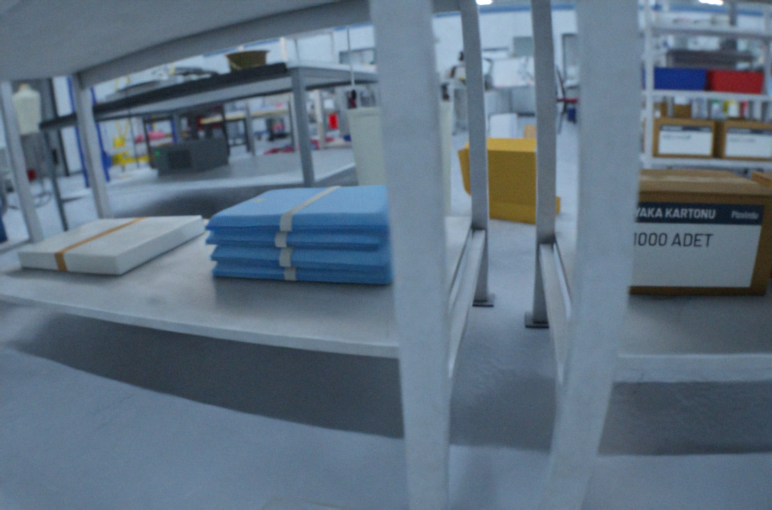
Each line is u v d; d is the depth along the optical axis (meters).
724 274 0.537
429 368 0.382
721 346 0.435
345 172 2.072
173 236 1.039
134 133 8.938
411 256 0.351
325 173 1.916
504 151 1.651
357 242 0.712
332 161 2.317
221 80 1.681
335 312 0.642
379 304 0.655
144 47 1.119
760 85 1.981
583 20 0.257
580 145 0.310
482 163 0.985
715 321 0.488
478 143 0.972
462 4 0.876
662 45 3.737
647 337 0.483
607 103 0.270
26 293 0.817
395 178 0.334
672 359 0.438
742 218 0.505
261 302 0.696
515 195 1.721
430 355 0.377
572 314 0.348
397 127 0.320
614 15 0.248
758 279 0.521
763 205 0.489
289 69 1.614
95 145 1.356
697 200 0.520
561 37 9.879
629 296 0.590
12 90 8.343
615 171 0.283
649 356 0.446
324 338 0.571
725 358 0.416
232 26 1.054
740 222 0.507
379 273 0.723
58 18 0.662
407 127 0.318
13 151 1.256
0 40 0.673
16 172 1.279
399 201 0.339
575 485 0.381
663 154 2.302
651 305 0.556
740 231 0.511
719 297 0.545
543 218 0.887
